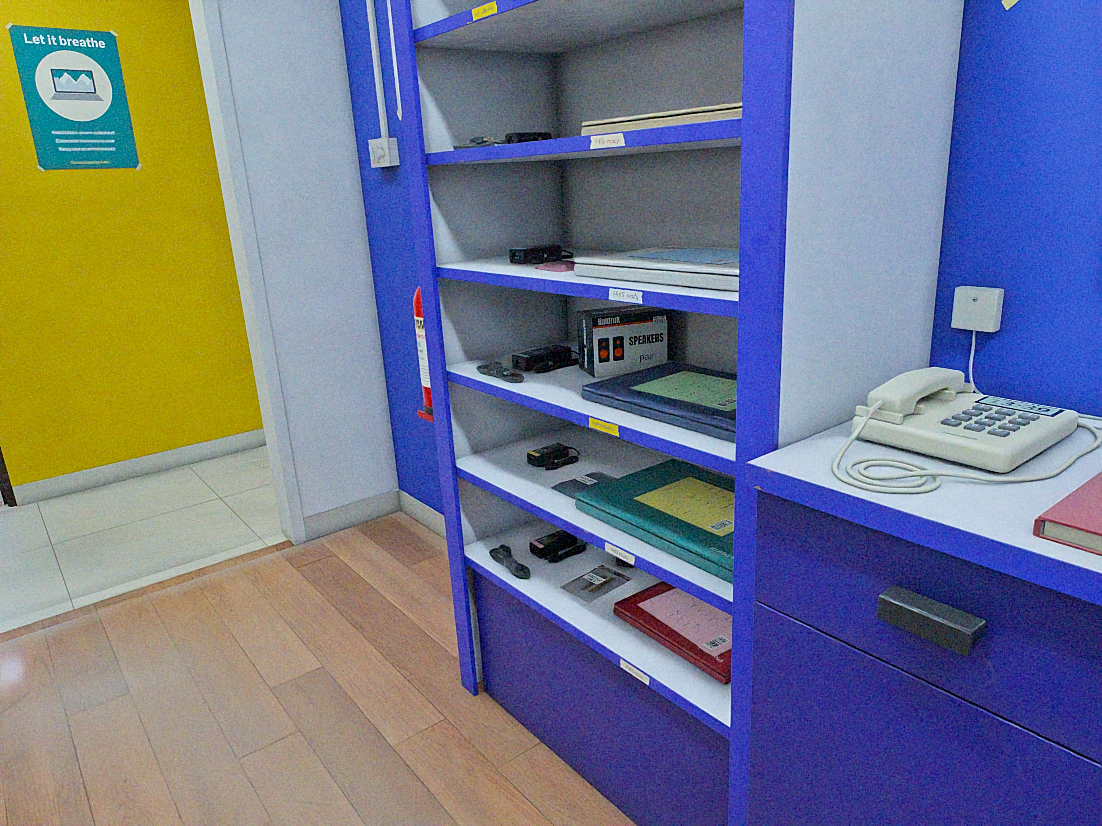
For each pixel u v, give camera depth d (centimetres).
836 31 88.0
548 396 140.2
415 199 154.8
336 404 270.9
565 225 178.7
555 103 171.2
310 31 240.0
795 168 88.5
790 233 90.4
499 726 176.5
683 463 155.7
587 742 155.3
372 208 257.6
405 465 283.9
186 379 351.2
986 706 78.0
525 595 158.5
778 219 89.0
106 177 316.1
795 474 88.9
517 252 152.6
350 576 248.2
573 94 166.6
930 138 105.2
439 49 151.8
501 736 173.3
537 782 159.6
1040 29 97.5
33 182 301.5
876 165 98.5
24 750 177.5
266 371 252.7
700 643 134.7
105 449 336.6
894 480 85.7
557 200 177.0
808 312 95.9
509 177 167.8
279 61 236.2
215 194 342.8
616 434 123.2
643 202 157.4
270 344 251.7
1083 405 103.3
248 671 202.0
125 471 343.0
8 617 235.1
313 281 256.8
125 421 339.2
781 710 100.9
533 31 139.7
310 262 254.9
